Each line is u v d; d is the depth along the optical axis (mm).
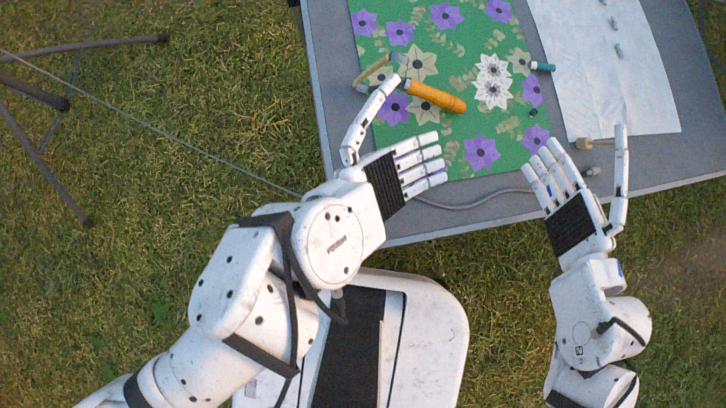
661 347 1134
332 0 588
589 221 403
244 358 302
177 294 1147
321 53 582
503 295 1147
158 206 1166
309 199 404
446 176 521
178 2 1217
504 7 586
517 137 570
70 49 879
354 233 345
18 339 1127
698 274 1151
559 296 386
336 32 584
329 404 501
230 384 306
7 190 1169
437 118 572
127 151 1178
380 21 583
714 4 1237
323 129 573
